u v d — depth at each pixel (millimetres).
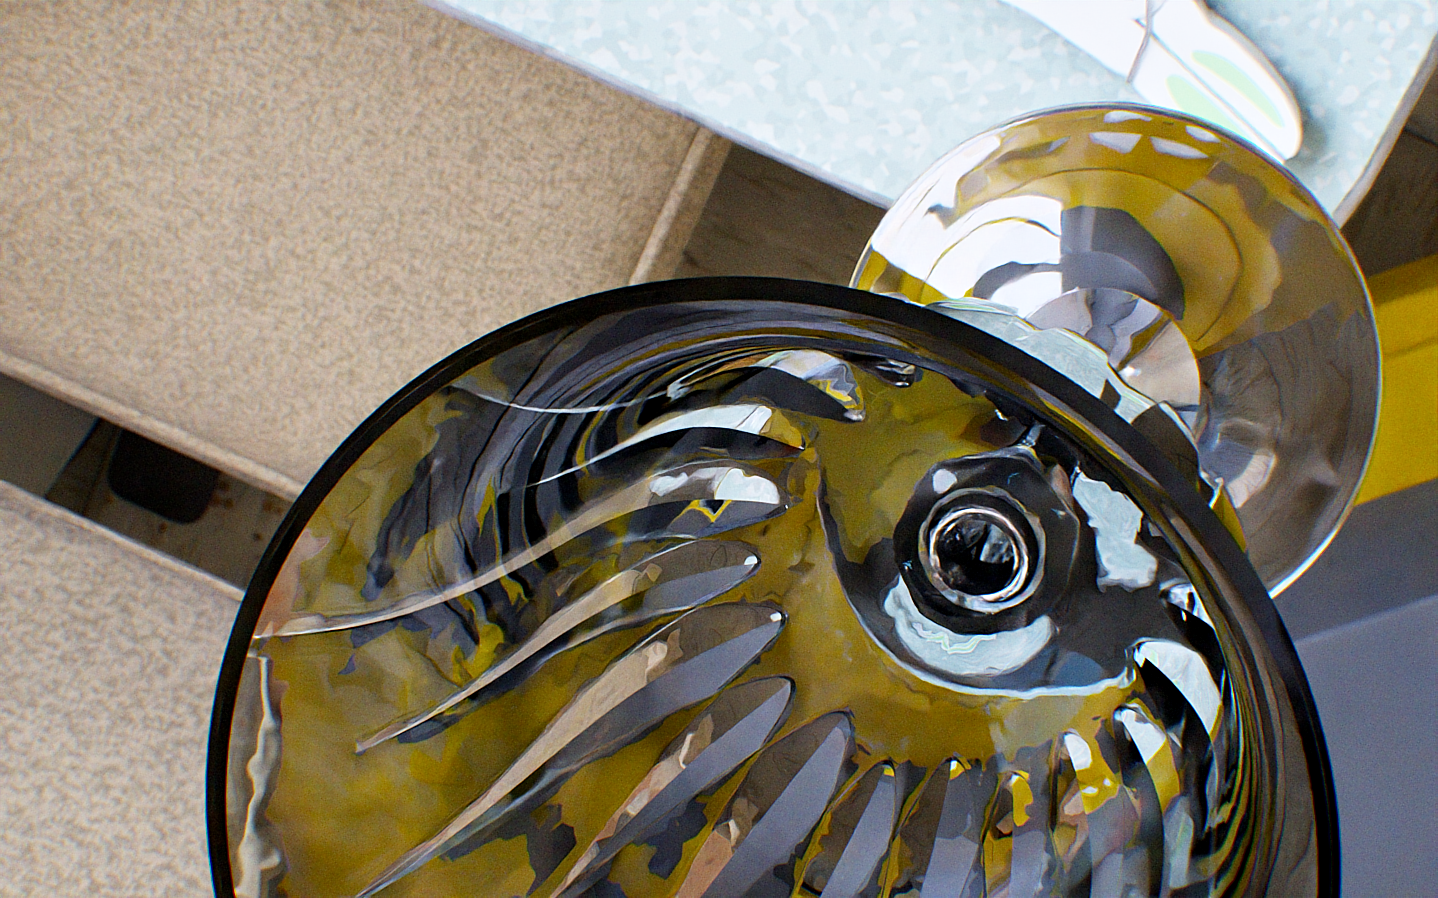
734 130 742
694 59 736
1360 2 714
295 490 1099
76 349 1081
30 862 874
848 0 727
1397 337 1316
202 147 1042
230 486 1637
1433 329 1313
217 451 1097
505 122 1027
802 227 1550
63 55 1041
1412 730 1258
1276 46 720
